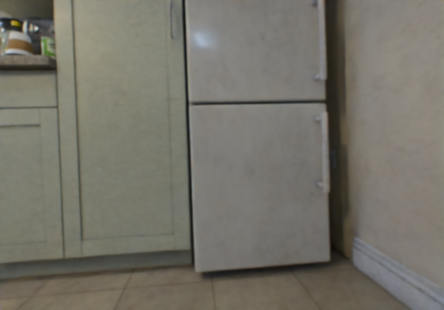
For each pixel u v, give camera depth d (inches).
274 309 25.87
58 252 32.04
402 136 26.13
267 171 31.80
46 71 31.68
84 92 32.42
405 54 25.41
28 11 49.54
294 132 32.10
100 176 32.72
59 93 31.86
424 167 23.73
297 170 32.19
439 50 21.90
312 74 32.25
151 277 32.92
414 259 25.19
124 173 33.01
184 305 26.99
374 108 30.06
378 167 29.74
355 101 33.57
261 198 31.76
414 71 24.45
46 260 34.33
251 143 31.56
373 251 30.58
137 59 33.03
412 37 24.54
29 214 31.91
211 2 30.88
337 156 38.31
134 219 33.20
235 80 31.28
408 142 25.42
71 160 32.08
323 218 32.60
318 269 33.55
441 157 22.05
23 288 31.32
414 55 24.38
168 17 33.09
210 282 31.28
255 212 31.70
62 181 32.00
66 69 31.91
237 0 31.20
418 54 23.95
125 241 32.85
